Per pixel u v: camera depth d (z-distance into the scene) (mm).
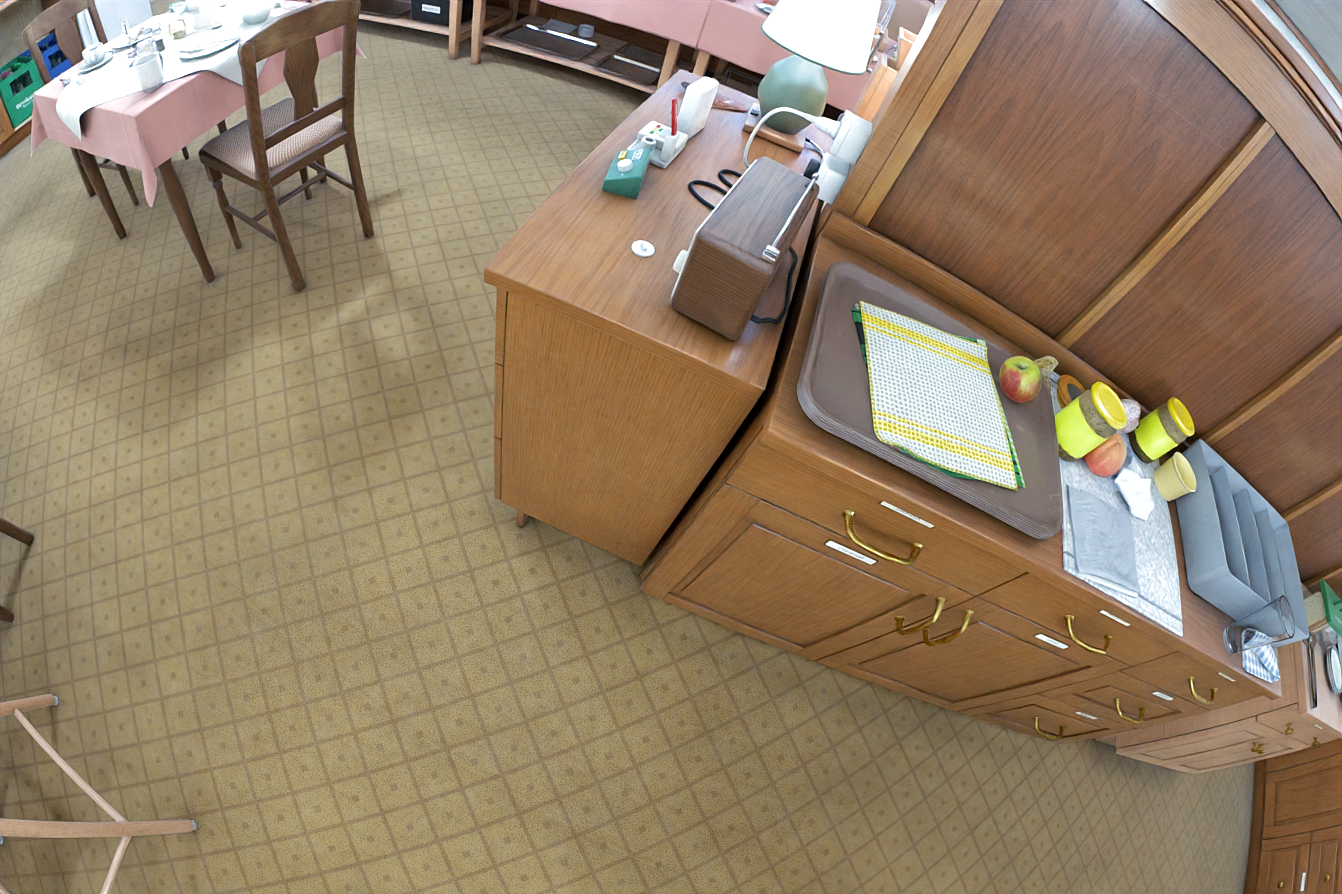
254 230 1765
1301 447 749
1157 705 960
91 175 1310
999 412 781
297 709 1107
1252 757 1112
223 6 1309
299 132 1400
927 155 773
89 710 914
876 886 1166
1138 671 859
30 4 1423
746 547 996
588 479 1126
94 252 1547
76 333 1377
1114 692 973
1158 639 749
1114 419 697
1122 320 818
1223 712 1030
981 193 781
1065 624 821
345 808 1026
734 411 808
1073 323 871
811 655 1328
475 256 1913
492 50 2797
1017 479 724
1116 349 867
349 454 1454
